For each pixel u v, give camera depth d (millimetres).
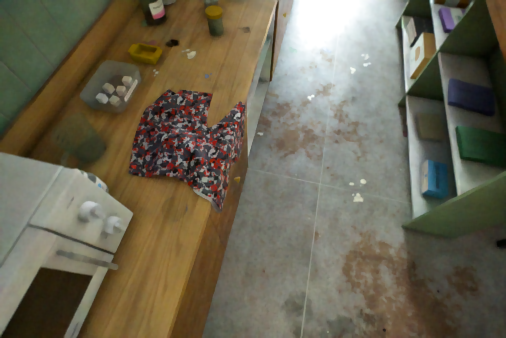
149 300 615
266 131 1957
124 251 666
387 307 1423
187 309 850
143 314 602
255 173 1793
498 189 1050
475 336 1364
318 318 1395
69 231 482
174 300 615
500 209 1177
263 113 2036
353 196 1721
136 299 616
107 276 638
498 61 1501
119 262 654
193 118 861
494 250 1569
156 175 766
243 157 1393
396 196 1724
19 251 405
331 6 2692
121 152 801
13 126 733
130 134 833
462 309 1422
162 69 968
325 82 2195
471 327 1383
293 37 2460
